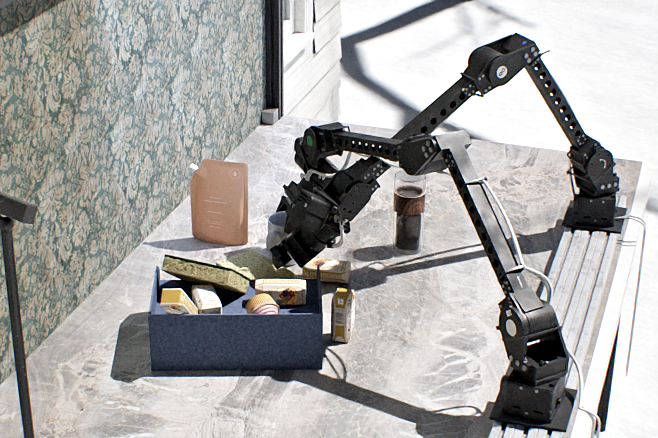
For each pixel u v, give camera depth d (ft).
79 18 8.605
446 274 9.649
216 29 10.939
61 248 8.835
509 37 9.296
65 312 9.020
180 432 7.830
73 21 8.532
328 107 15.716
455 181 8.020
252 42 11.805
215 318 8.298
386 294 9.376
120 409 8.044
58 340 8.779
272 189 10.994
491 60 9.026
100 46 8.960
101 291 9.398
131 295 9.348
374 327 8.958
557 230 10.313
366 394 8.212
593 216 10.018
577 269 9.481
